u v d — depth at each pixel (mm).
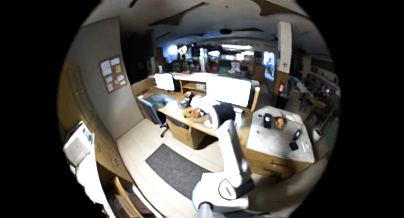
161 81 1644
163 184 902
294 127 648
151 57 2858
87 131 478
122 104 1639
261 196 561
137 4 654
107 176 414
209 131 843
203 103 445
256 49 5254
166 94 1701
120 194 350
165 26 2450
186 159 1290
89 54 594
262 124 810
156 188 828
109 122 1376
